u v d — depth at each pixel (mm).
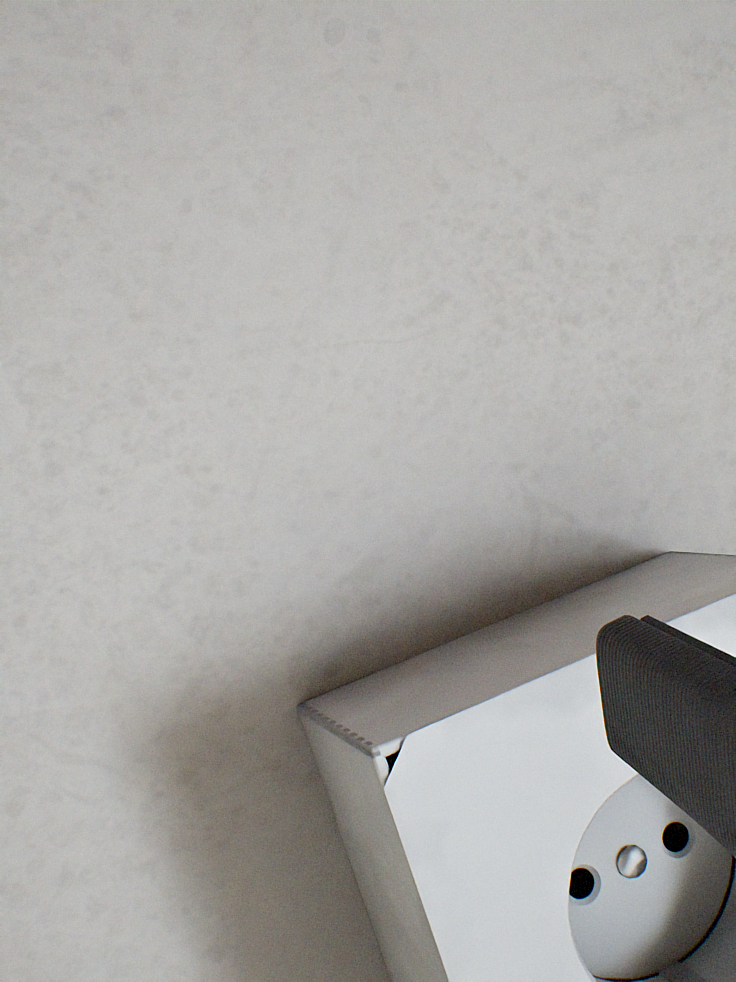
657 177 246
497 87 236
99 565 212
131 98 215
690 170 248
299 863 222
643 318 245
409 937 198
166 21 217
